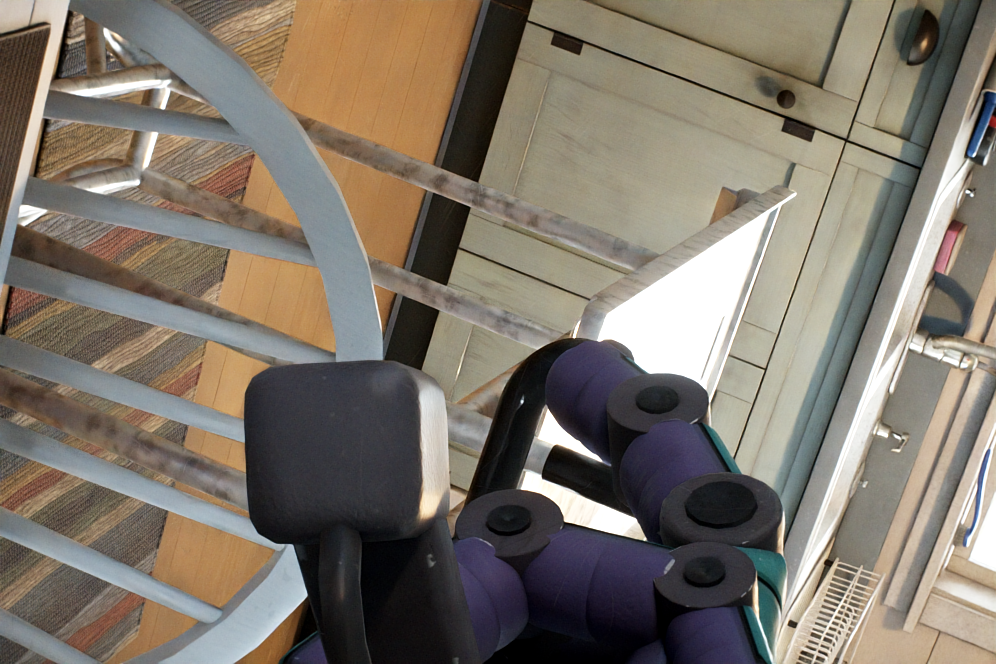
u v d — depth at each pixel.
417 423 0.190
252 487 0.190
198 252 3.686
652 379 0.295
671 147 4.514
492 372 4.743
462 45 4.598
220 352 3.972
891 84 4.353
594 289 4.624
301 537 0.189
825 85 4.384
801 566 4.643
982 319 5.017
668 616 0.253
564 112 4.562
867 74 4.354
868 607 5.259
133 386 1.429
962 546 5.268
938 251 4.873
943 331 5.028
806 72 4.397
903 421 5.105
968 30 4.277
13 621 1.473
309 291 4.292
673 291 2.132
